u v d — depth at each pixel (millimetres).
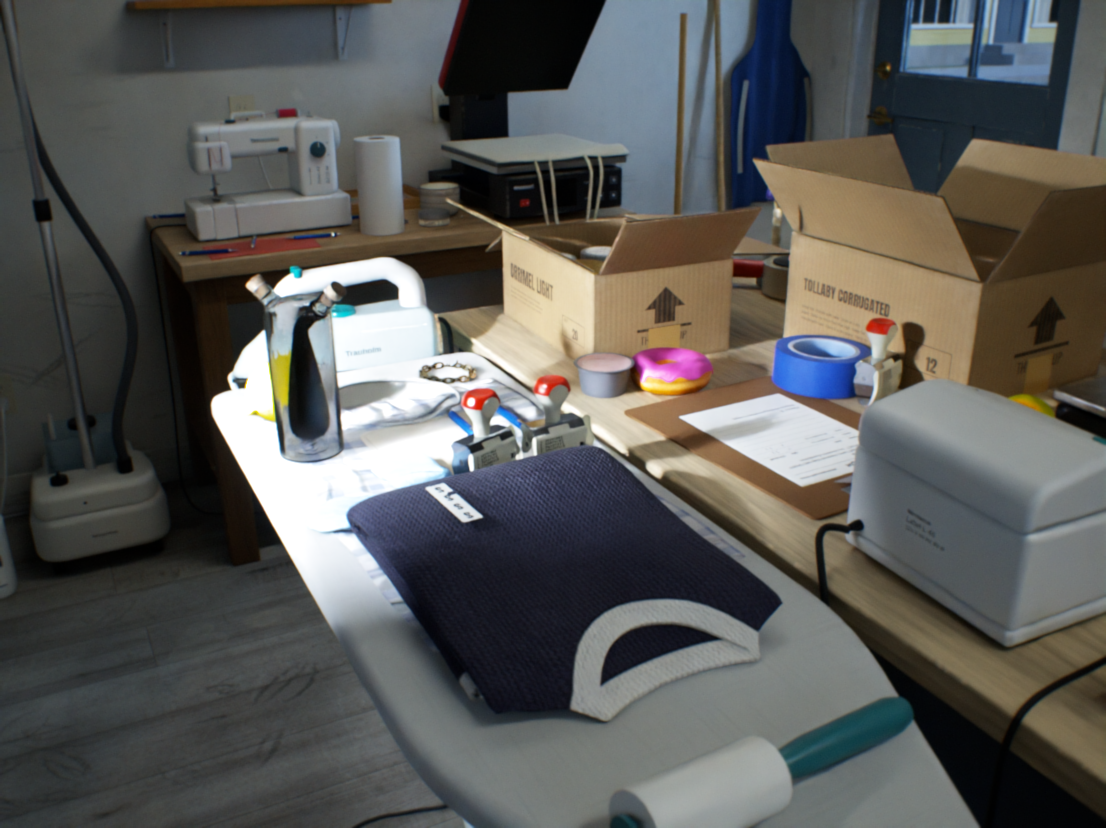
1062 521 747
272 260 2424
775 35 3561
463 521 860
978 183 1471
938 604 839
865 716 670
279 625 2420
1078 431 828
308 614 2463
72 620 2442
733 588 811
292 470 1090
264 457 1121
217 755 2004
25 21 2579
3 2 2236
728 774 591
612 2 3286
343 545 941
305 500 1025
